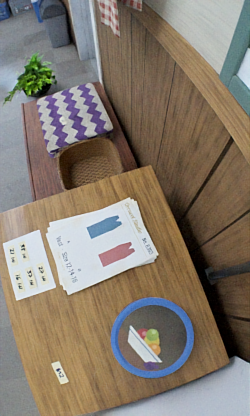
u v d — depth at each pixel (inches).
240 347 18.88
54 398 14.65
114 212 20.17
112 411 14.96
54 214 20.69
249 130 10.52
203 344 16.25
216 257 19.91
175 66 15.55
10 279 18.46
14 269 18.76
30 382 15.11
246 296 15.92
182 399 13.69
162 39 15.31
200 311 17.30
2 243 19.70
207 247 21.41
